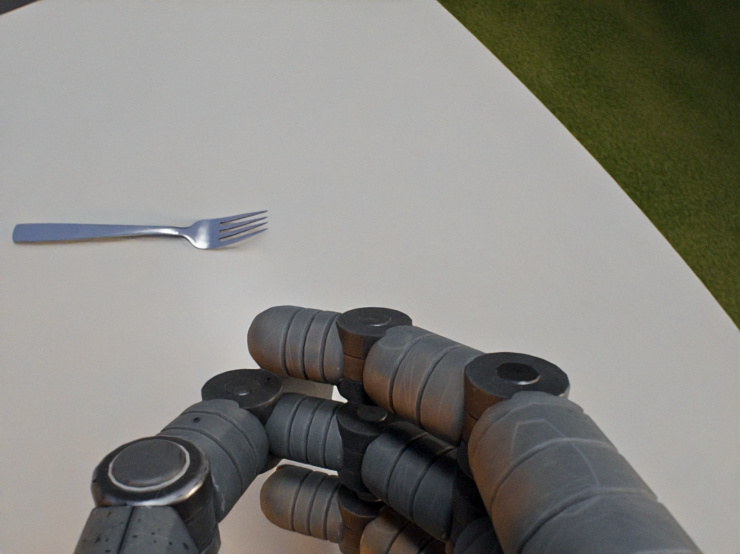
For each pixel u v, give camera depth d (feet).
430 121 1.606
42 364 1.082
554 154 1.648
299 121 1.512
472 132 1.619
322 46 1.672
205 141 1.422
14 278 1.152
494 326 1.333
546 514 0.276
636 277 1.492
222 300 1.231
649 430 1.281
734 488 1.247
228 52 1.589
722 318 1.492
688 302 1.491
